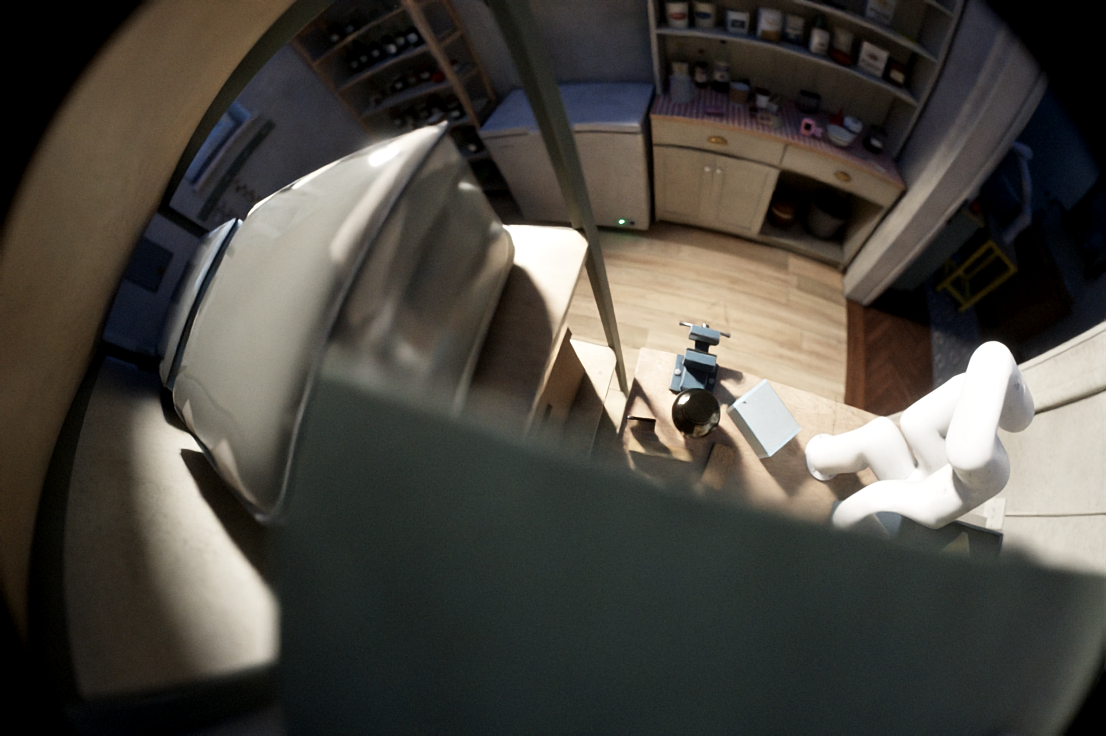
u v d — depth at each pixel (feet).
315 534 0.233
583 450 0.194
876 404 4.639
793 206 4.762
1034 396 0.819
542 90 0.624
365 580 0.213
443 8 2.819
